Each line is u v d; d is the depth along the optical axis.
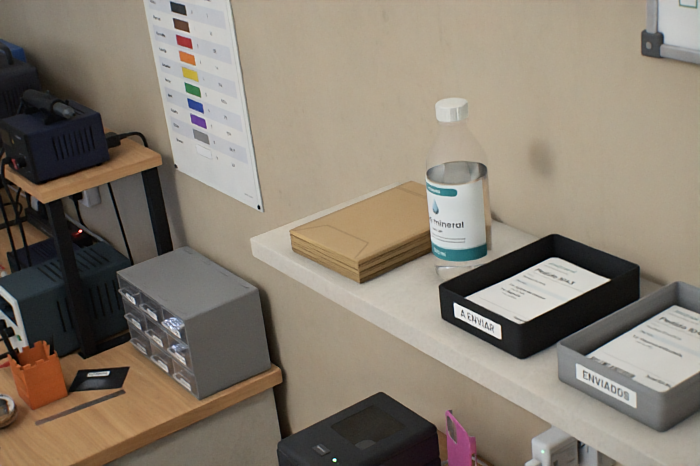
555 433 1.335
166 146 2.173
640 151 1.160
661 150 1.136
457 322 1.160
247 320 1.988
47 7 2.457
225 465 2.050
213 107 1.935
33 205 2.798
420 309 1.210
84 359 2.162
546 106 1.254
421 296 1.236
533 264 1.244
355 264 1.272
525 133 1.298
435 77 1.403
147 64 2.117
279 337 2.039
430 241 1.328
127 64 2.196
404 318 1.196
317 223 1.375
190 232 2.218
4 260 2.638
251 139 1.862
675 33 1.062
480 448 1.605
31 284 2.143
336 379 1.907
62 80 2.534
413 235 1.311
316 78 1.636
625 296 1.155
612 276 1.194
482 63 1.320
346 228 1.351
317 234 1.345
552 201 1.299
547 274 1.209
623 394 0.983
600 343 1.075
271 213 1.900
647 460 0.940
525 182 1.328
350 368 1.852
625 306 1.160
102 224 2.640
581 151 1.232
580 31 1.173
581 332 1.053
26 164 2.046
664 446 0.945
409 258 1.315
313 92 1.656
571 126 1.232
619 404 0.992
